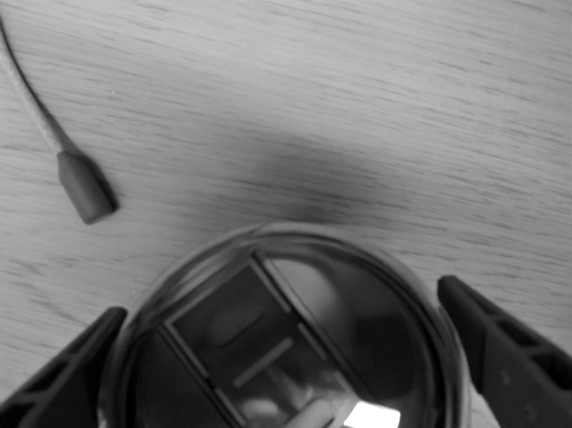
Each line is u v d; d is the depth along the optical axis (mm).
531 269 218
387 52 221
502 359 86
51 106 212
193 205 213
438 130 220
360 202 216
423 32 222
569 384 78
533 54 224
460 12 224
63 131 212
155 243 211
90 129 213
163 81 215
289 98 218
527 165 221
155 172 213
